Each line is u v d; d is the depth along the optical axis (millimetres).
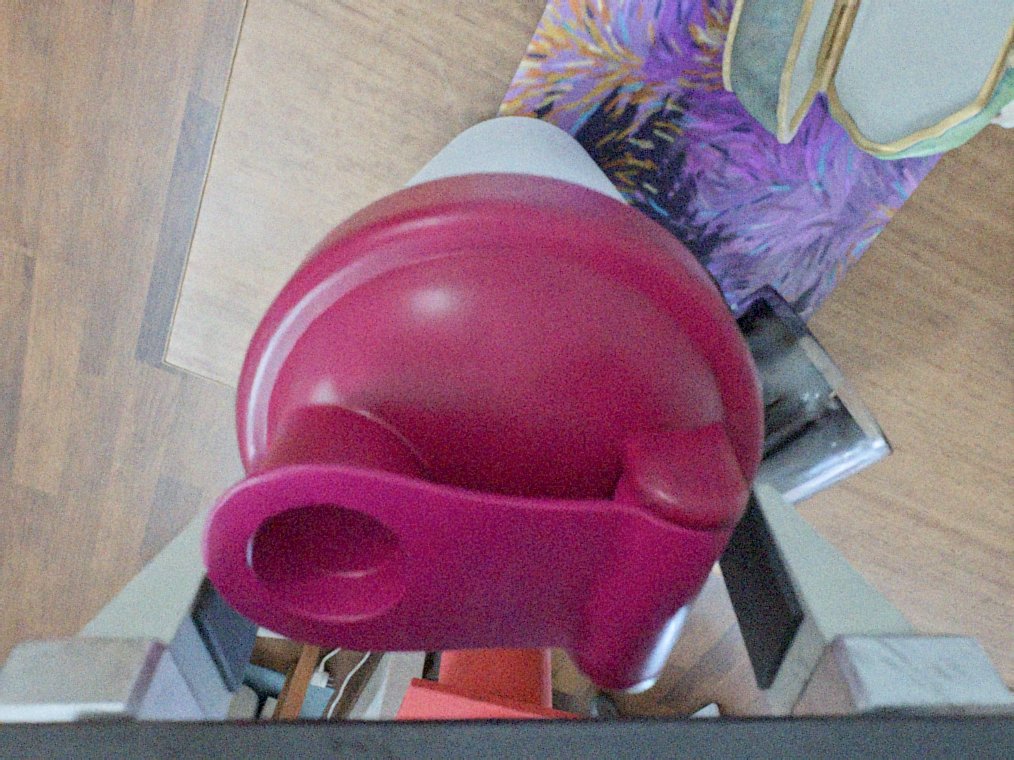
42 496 1435
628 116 249
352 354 96
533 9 233
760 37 199
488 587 92
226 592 91
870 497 337
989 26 205
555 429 94
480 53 241
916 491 334
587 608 98
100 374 1275
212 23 968
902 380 303
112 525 1472
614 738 68
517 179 104
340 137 257
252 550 88
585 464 96
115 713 82
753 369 105
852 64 232
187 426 1331
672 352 98
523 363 92
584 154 203
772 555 109
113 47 988
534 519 87
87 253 1152
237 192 269
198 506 1436
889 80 228
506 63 242
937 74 218
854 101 235
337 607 95
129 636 94
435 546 87
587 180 140
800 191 261
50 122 1045
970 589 367
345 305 98
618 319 94
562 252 94
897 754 67
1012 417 311
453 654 791
